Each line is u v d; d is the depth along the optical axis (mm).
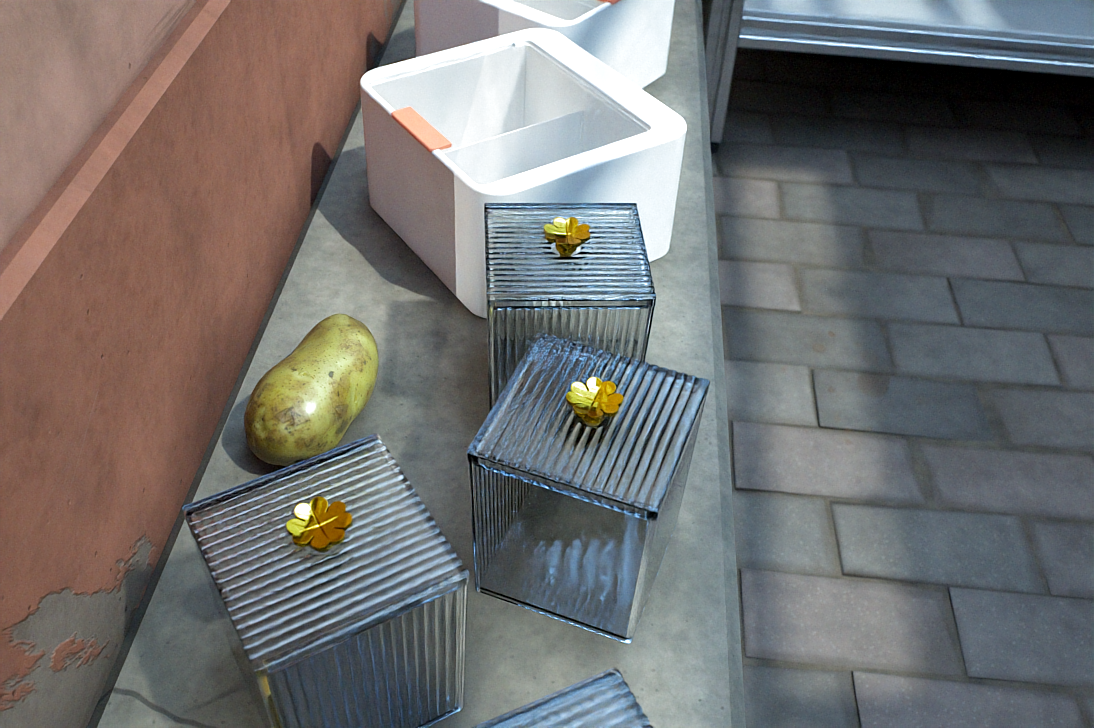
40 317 390
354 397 559
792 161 1628
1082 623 1021
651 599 509
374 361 575
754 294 1380
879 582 1053
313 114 737
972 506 1130
